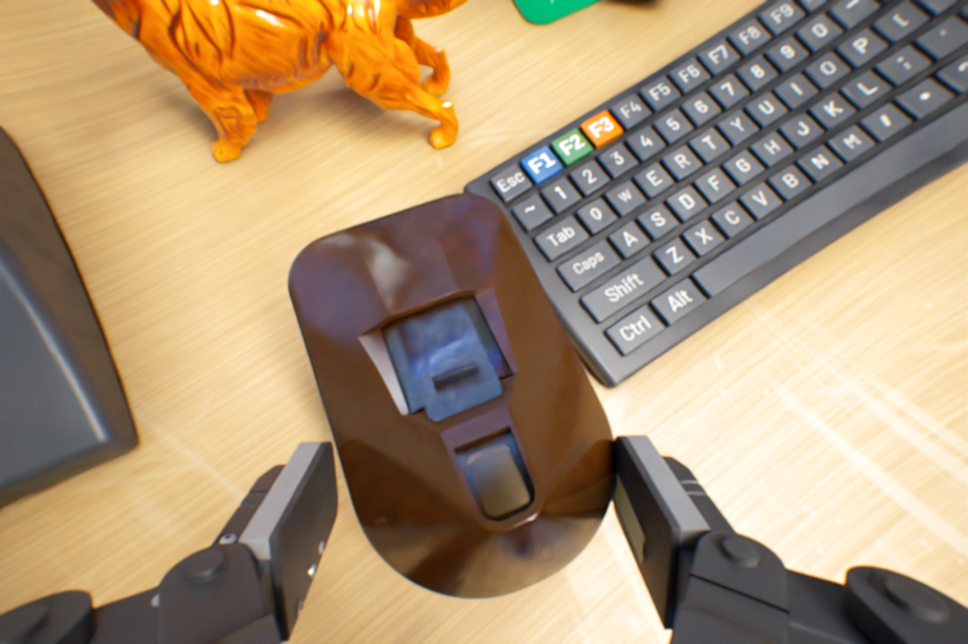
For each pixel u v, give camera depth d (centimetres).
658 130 29.8
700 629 7.0
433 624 23.6
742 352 27.9
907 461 26.1
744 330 28.3
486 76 34.0
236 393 27.1
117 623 8.7
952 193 30.8
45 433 23.7
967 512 25.5
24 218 27.0
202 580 8.6
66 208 30.5
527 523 10.3
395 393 12.6
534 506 10.5
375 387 12.9
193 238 30.0
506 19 35.5
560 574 24.3
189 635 7.7
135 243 29.9
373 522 12.4
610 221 28.0
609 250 27.5
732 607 8.0
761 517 25.2
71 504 25.4
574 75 34.0
